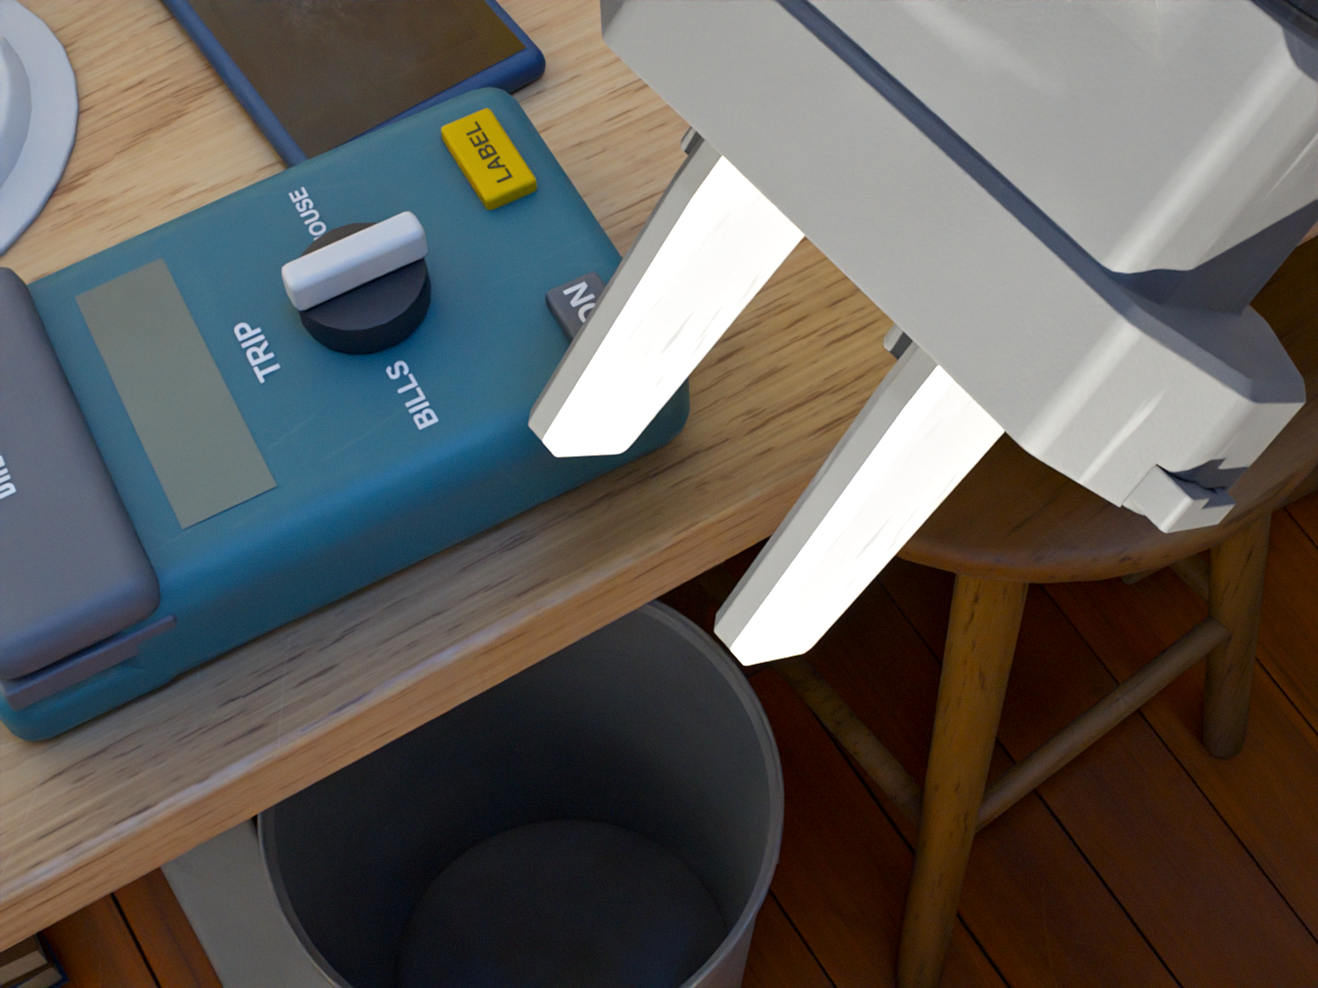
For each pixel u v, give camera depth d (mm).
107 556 433
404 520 455
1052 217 275
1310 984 1180
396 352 465
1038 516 817
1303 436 833
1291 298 862
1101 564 811
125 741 460
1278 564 1317
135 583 430
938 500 328
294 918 948
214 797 458
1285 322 856
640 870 1227
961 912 1211
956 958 1198
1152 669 1098
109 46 564
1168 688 1278
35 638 425
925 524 818
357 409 458
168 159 542
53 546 434
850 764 1265
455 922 1215
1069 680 1283
